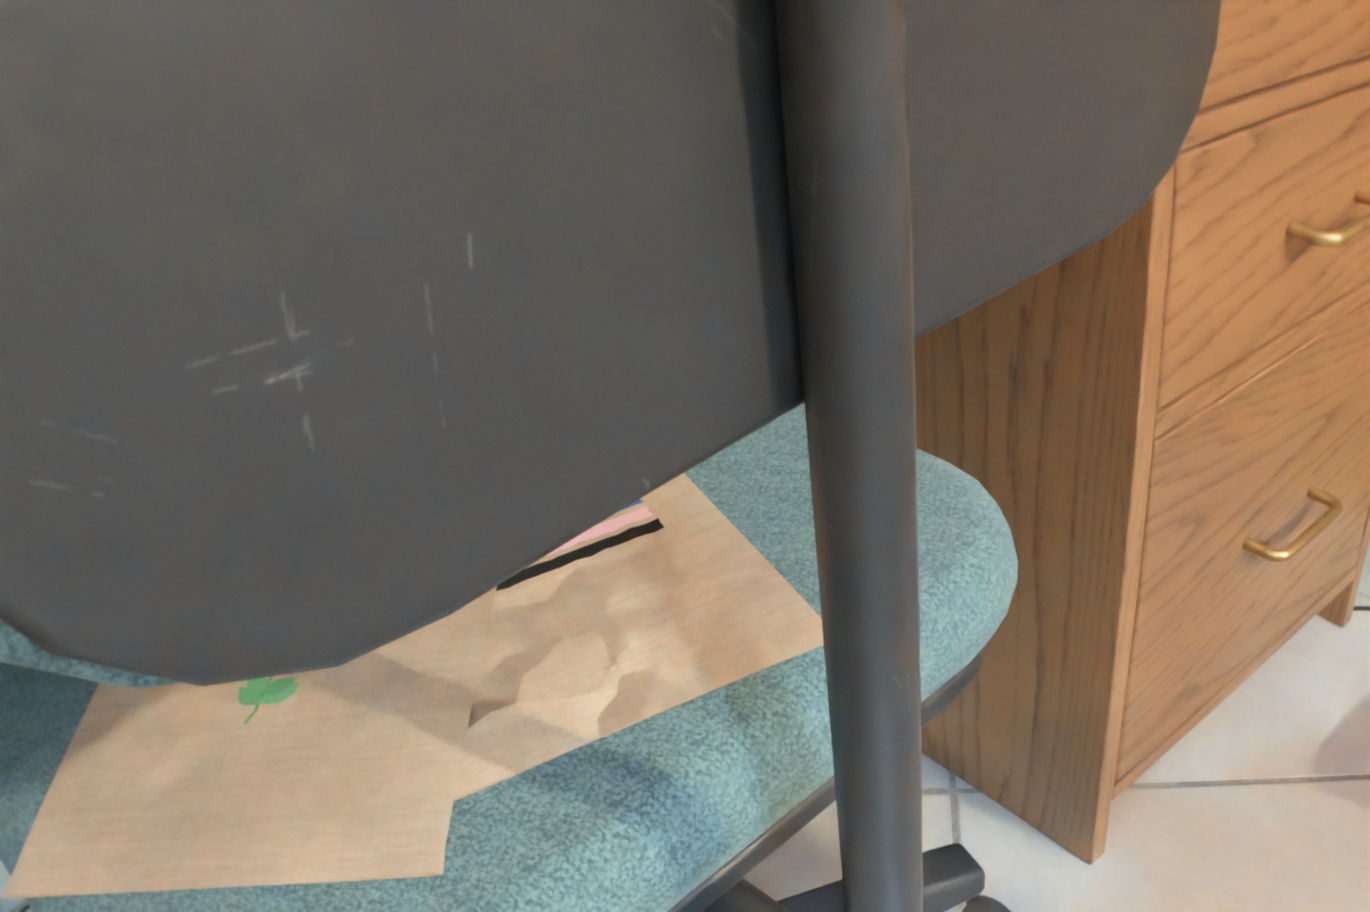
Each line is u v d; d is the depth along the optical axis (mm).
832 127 218
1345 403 925
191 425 170
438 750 423
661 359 236
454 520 216
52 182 137
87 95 136
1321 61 677
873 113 217
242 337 170
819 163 224
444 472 210
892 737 322
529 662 458
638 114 206
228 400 173
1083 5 284
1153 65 318
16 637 174
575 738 427
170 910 377
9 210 135
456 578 222
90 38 132
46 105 132
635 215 216
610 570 497
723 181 228
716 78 215
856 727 320
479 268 197
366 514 201
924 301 289
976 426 818
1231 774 1036
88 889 382
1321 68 682
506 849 393
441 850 391
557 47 187
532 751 423
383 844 394
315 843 395
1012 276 311
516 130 189
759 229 240
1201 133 624
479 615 478
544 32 184
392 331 190
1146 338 678
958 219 285
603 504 242
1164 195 627
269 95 156
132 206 148
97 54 134
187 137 149
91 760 429
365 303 184
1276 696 1102
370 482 199
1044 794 971
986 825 1011
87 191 142
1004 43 269
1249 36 614
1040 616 868
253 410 177
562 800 408
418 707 440
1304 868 956
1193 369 731
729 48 213
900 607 296
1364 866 952
